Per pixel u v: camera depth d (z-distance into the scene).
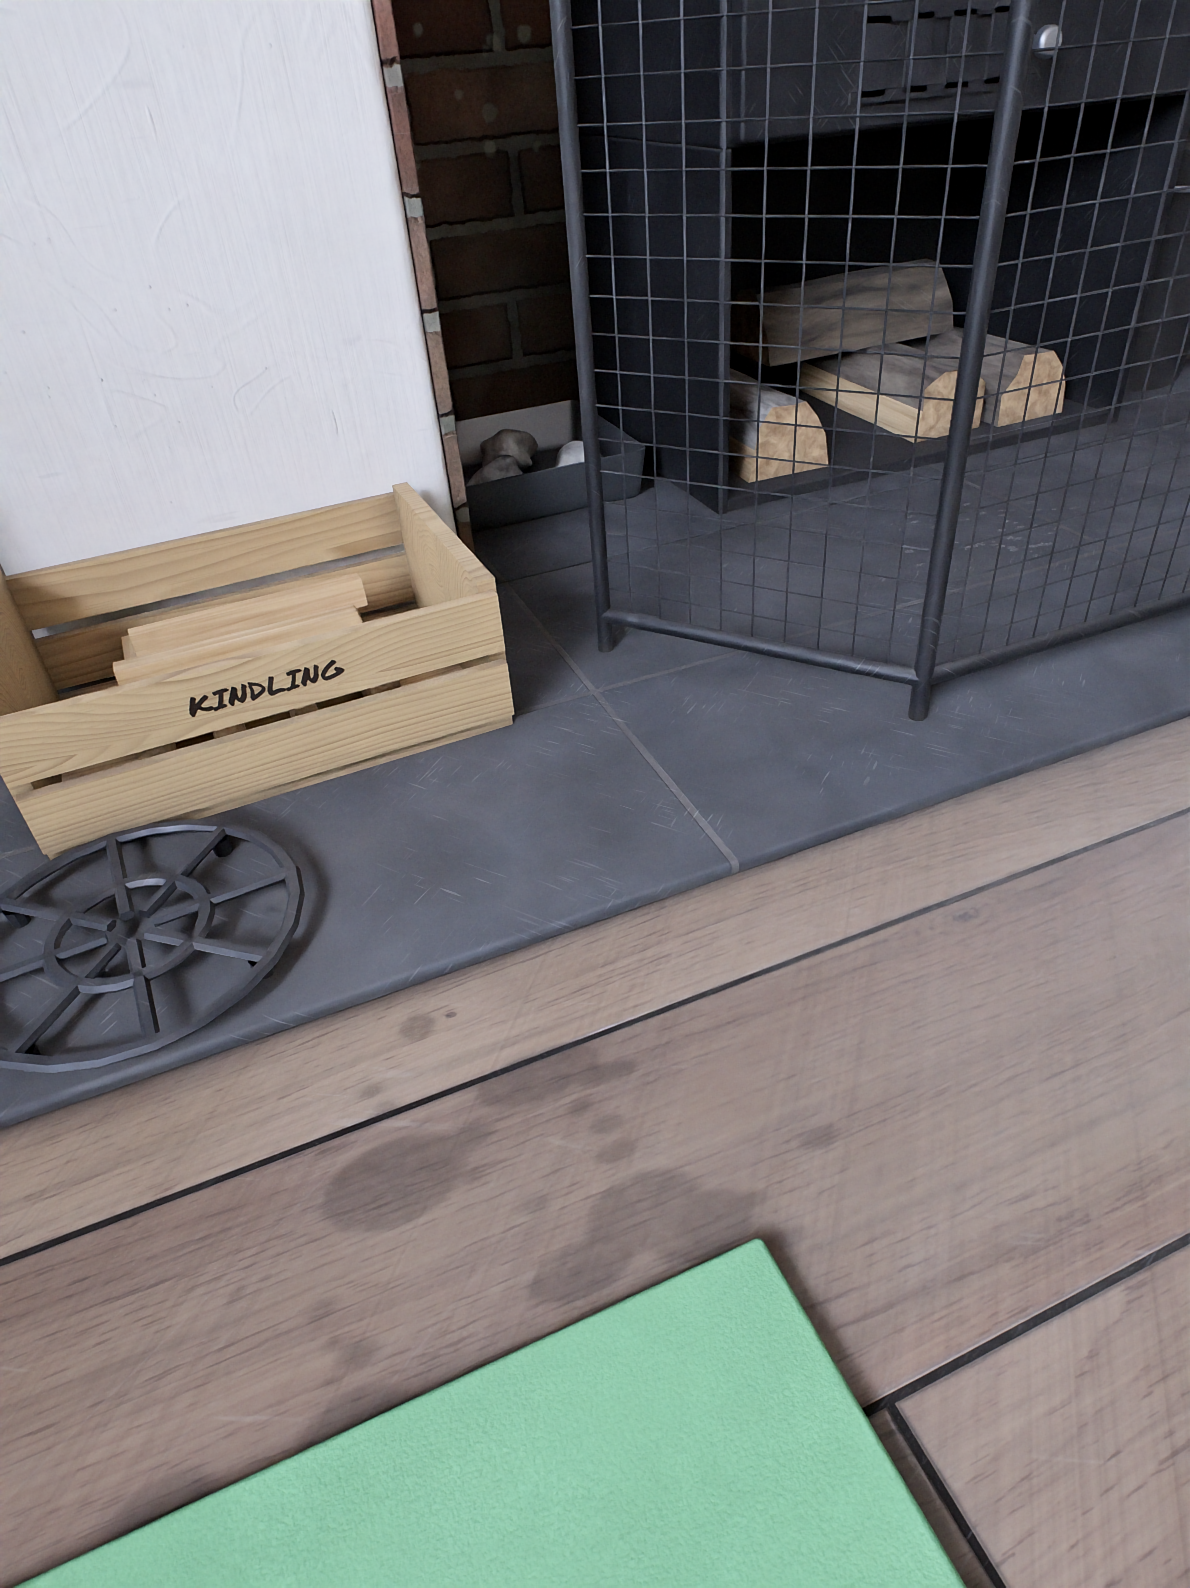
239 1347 0.379
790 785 0.618
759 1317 0.365
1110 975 0.495
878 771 0.624
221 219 0.654
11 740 0.547
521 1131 0.446
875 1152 0.427
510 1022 0.497
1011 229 1.146
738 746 0.655
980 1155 0.422
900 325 1.119
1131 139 0.981
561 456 1.035
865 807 0.596
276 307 0.694
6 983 0.525
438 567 0.712
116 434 0.698
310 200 0.668
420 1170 0.433
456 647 0.634
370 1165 0.437
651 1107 0.451
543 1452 0.335
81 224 0.627
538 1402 0.347
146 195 0.632
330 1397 0.362
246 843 0.606
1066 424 1.078
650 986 0.510
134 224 0.638
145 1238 0.416
